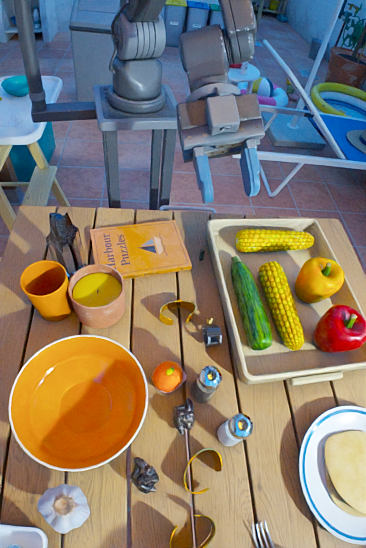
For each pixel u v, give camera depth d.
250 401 0.519
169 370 0.487
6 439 0.436
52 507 0.340
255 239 0.666
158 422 0.482
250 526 0.414
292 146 2.404
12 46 3.015
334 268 0.596
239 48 0.356
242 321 0.597
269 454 0.474
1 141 0.849
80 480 0.421
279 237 0.682
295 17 4.677
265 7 4.971
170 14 3.103
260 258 0.695
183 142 0.354
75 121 2.242
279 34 4.382
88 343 0.487
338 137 1.970
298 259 0.709
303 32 4.464
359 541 0.396
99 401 0.482
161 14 3.351
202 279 0.650
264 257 0.699
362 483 0.437
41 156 1.357
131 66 0.612
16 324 0.541
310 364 0.564
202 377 0.448
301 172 2.229
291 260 0.704
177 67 3.051
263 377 0.499
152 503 0.417
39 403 0.453
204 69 0.361
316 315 0.627
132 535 0.391
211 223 0.694
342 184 2.220
